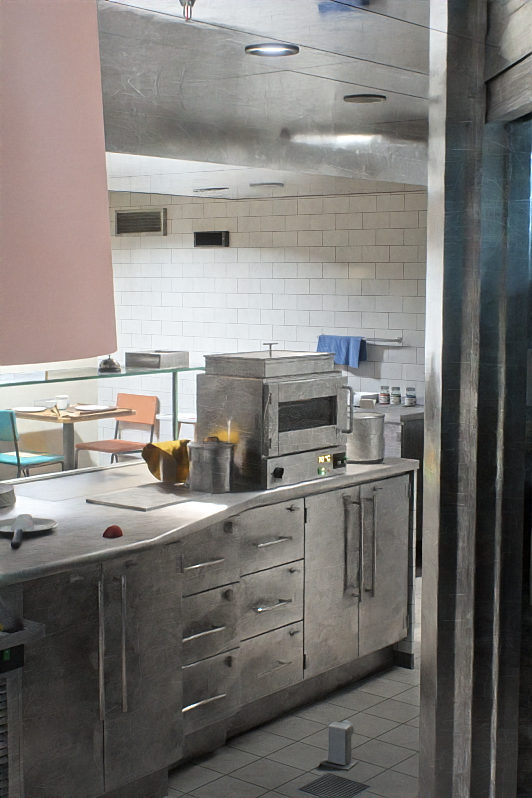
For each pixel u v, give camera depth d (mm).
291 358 4688
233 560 4375
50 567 3423
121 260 9305
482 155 3393
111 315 285
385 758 4407
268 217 8374
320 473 4806
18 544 3598
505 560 3542
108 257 284
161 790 4064
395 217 7729
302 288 8236
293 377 4687
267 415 4543
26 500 4349
